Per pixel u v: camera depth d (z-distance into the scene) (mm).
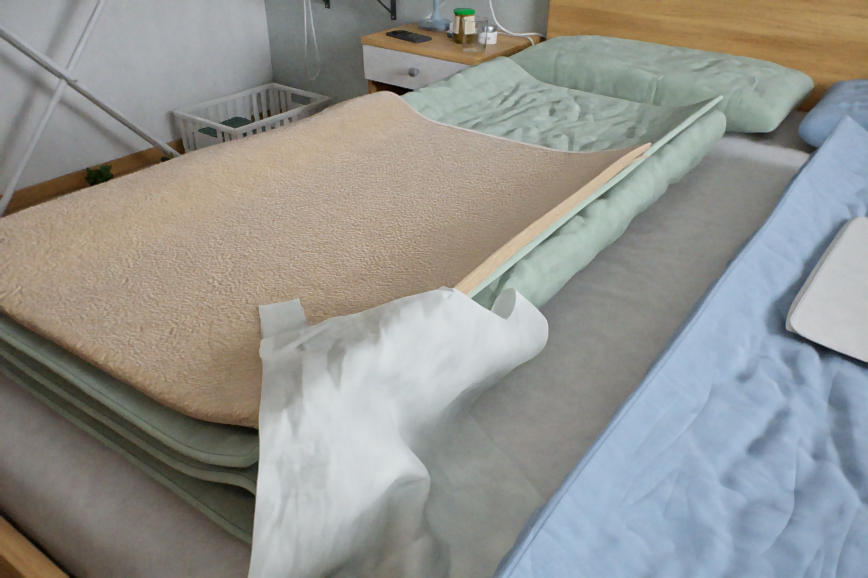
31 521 819
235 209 1047
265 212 1046
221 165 1105
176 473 737
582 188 992
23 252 889
